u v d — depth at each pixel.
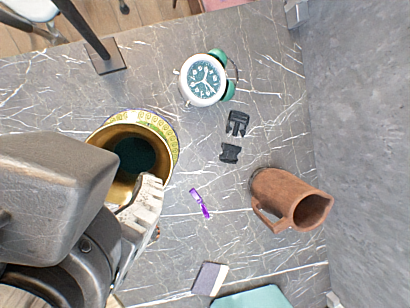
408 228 0.383
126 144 0.315
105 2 0.908
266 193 0.409
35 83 0.312
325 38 0.393
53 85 0.321
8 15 0.449
